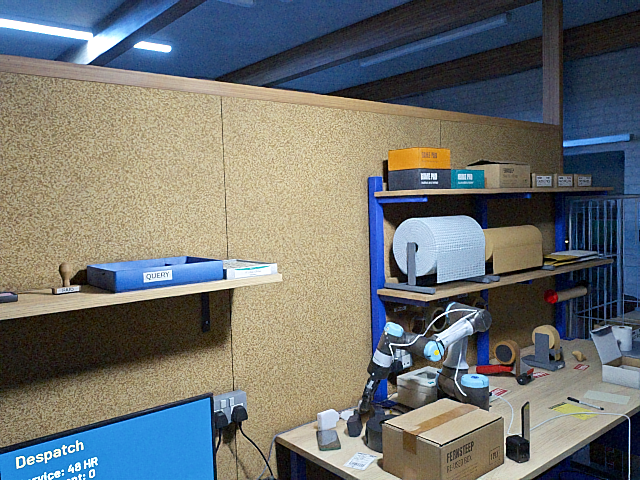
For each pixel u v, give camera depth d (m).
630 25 4.002
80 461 1.346
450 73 5.231
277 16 3.850
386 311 2.238
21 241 1.428
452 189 2.058
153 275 1.405
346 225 2.137
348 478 1.656
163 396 1.686
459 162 2.570
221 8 3.660
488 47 4.815
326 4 3.647
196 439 1.541
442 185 2.106
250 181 1.858
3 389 1.412
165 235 1.674
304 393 2.032
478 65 4.992
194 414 1.534
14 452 1.254
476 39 4.561
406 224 2.124
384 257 2.275
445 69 5.272
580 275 8.554
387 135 2.264
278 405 1.960
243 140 1.836
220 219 1.791
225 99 1.789
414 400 2.105
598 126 4.764
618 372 2.336
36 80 1.439
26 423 1.449
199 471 1.550
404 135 2.329
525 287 2.964
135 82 1.602
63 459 1.321
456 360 1.943
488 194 2.583
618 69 4.610
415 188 2.032
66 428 1.512
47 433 1.482
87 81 1.519
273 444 1.951
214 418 1.739
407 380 2.126
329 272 2.090
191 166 1.721
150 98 1.632
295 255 1.987
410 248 2.094
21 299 1.306
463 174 2.187
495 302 2.791
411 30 3.641
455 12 3.369
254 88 1.857
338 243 2.114
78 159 1.510
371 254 2.196
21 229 1.427
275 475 1.961
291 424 1.999
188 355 1.734
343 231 2.129
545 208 3.069
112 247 1.575
